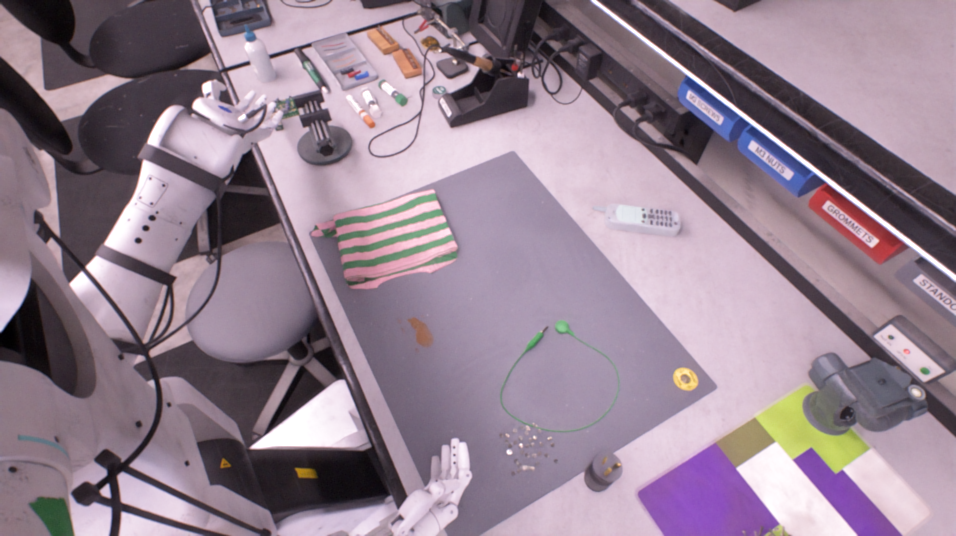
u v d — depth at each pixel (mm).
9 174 293
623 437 700
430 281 852
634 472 675
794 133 328
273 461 755
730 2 384
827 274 954
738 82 350
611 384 743
